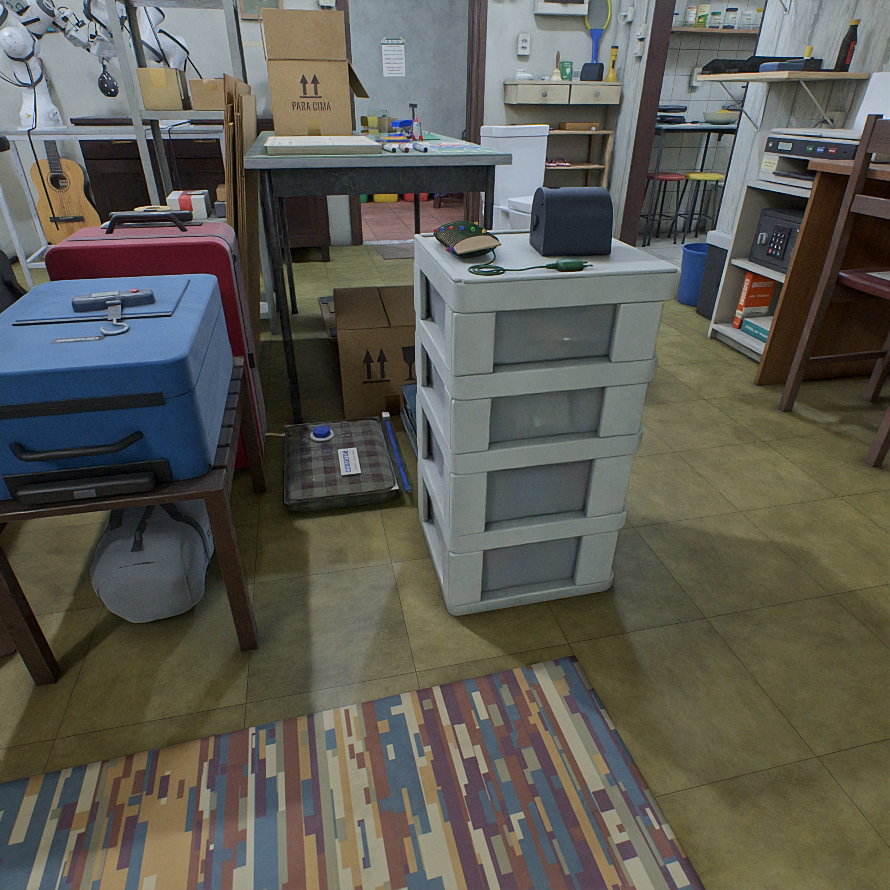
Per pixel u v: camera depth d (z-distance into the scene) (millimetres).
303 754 943
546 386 974
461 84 5781
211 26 3395
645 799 887
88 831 843
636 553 1371
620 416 1039
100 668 1086
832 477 1653
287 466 1595
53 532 1421
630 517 1488
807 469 1687
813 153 2020
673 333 2654
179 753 943
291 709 1016
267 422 1906
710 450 1775
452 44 5599
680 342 2557
